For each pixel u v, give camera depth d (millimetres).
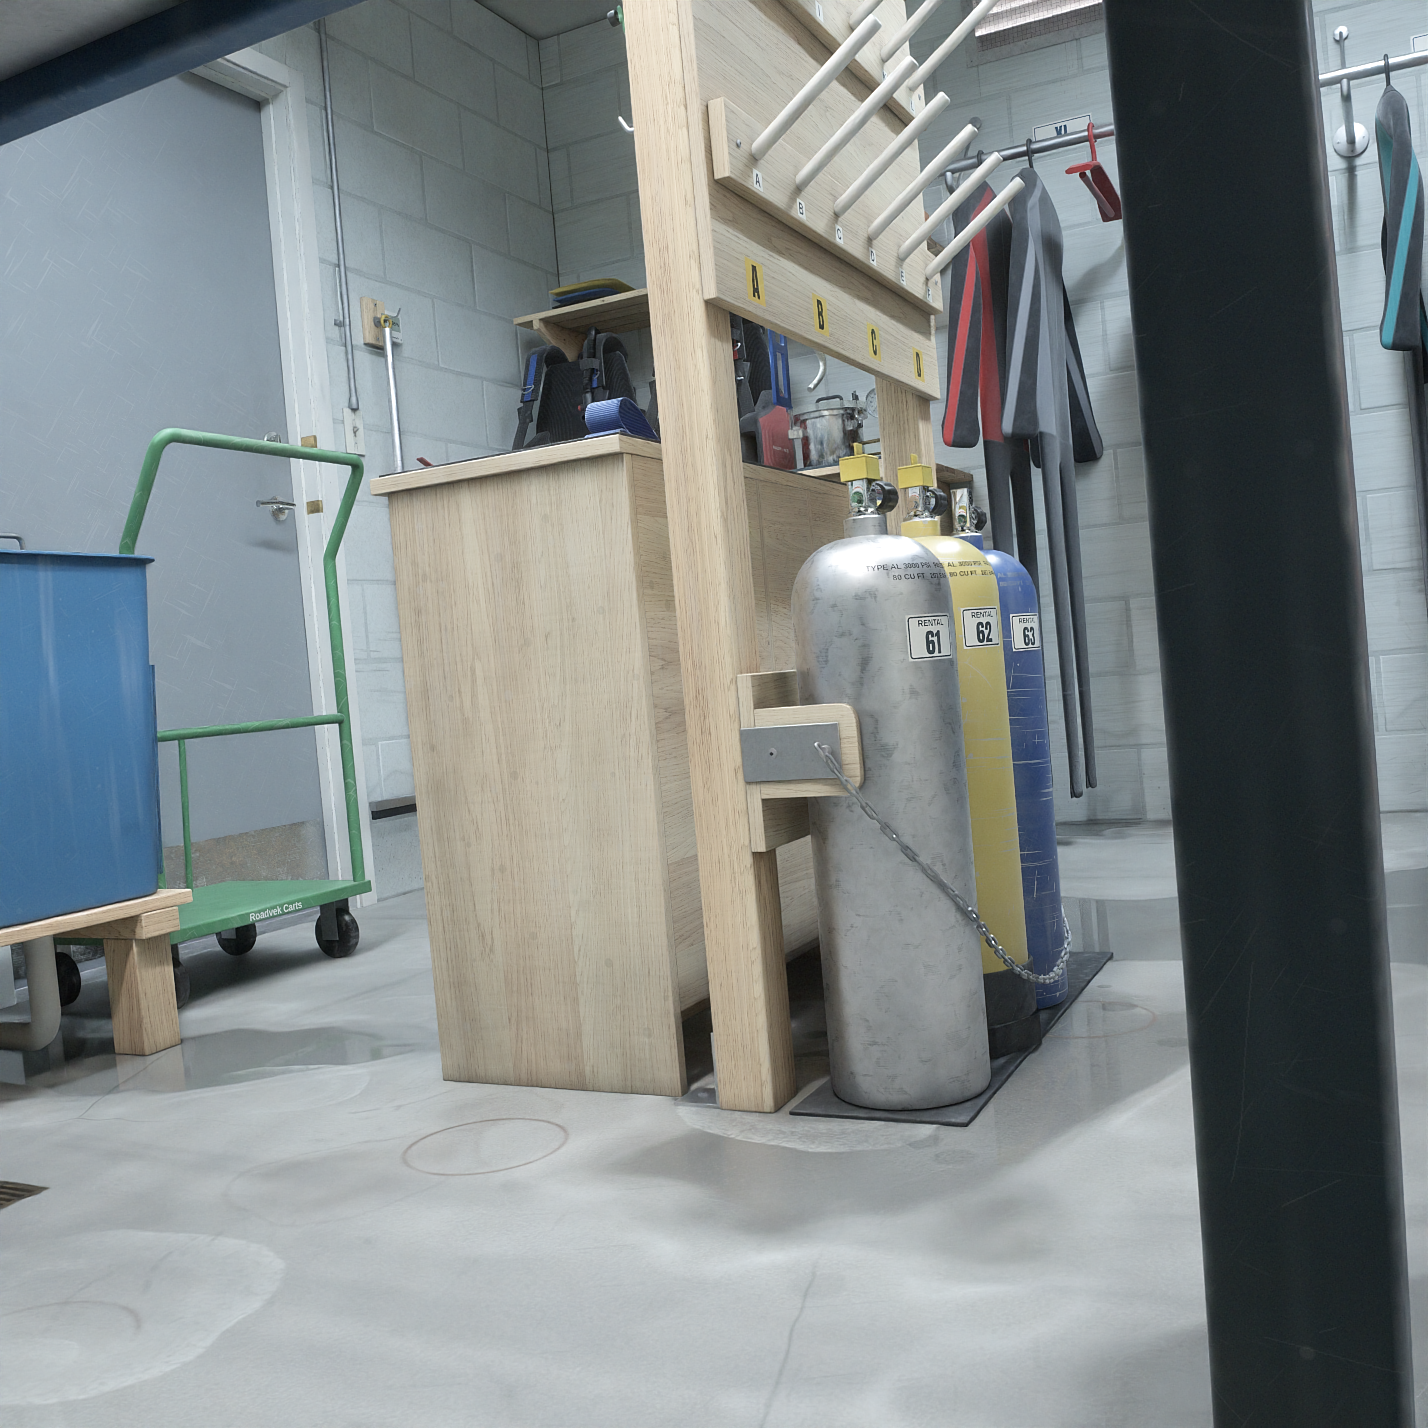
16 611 1920
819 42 1888
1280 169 273
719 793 1578
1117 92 287
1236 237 278
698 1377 992
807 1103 1583
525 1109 1672
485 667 1754
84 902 2007
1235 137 277
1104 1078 1593
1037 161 3787
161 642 3047
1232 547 282
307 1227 1345
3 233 2748
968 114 3862
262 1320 1144
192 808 3095
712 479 1557
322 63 3510
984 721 1704
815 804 1569
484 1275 1200
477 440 4033
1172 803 292
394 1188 1436
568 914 1722
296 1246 1299
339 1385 1023
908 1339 1021
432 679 1793
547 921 1737
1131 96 285
